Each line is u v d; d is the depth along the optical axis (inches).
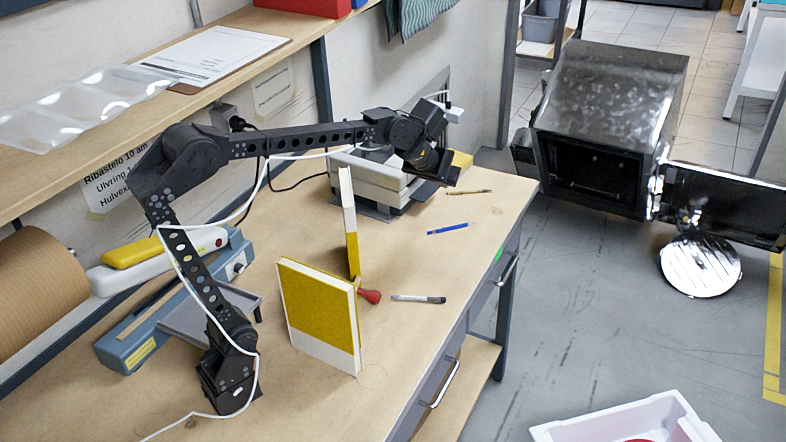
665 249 107.02
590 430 79.51
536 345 95.78
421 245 61.51
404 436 50.92
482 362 83.30
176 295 53.24
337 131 41.40
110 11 48.57
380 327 52.66
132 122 41.25
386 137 44.27
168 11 53.59
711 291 101.94
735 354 92.93
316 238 63.14
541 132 104.41
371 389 47.42
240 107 65.22
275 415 45.87
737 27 202.41
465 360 83.70
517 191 68.60
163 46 52.80
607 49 105.33
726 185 96.24
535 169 120.14
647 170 100.31
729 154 139.15
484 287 62.97
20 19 42.60
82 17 46.60
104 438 44.95
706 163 136.51
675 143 144.10
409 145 45.68
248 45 51.70
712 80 170.82
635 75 101.60
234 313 43.39
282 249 61.90
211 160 35.01
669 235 116.47
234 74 47.25
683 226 108.74
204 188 63.45
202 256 57.44
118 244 55.26
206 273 39.83
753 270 107.73
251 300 52.19
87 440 44.88
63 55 46.02
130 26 50.54
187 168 34.39
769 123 113.40
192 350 51.44
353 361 47.27
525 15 174.84
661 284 105.76
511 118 157.78
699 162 136.97
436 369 54.51
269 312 54.69
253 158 69.44
